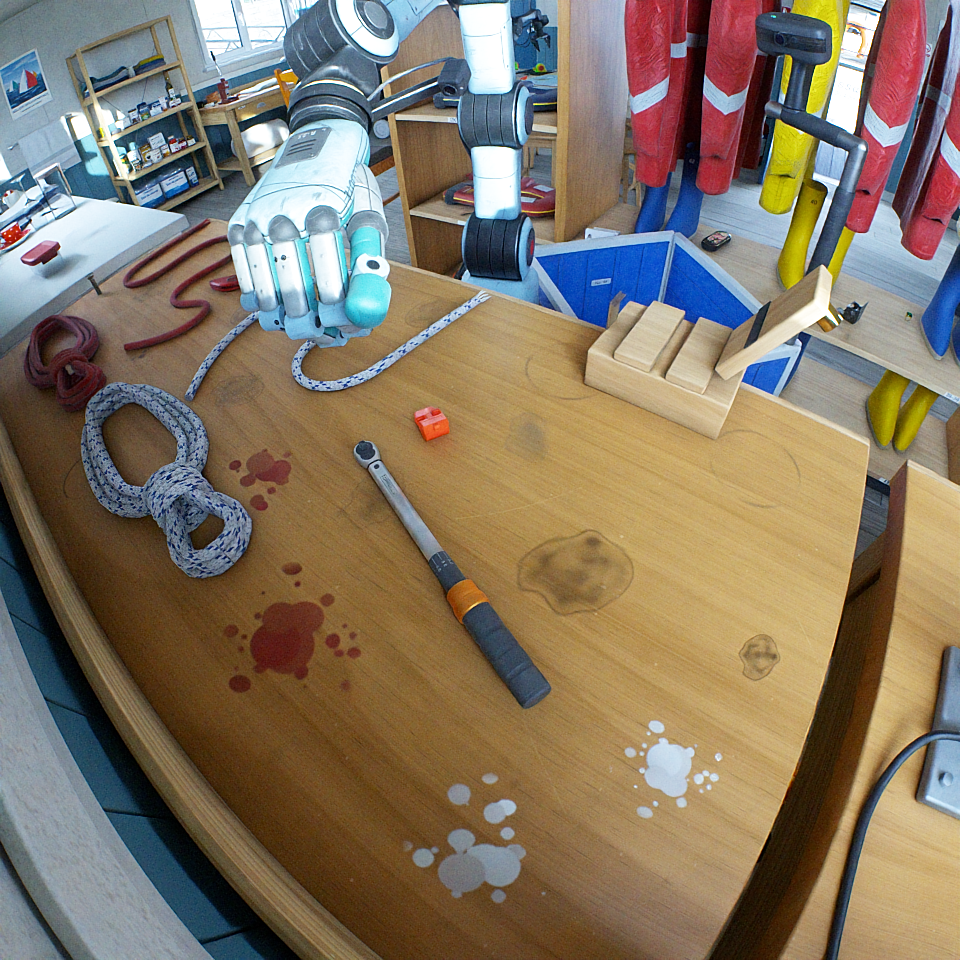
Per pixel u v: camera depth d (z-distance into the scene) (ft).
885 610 1.142
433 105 5.365
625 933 0.733
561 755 1.001
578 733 1.030
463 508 1.465
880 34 2.631
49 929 0.299
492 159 2.430
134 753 0.858
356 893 0.827
